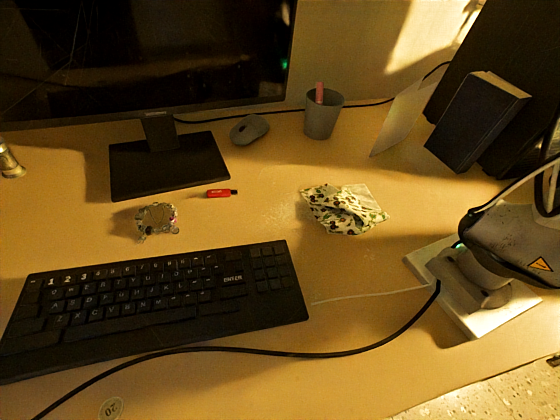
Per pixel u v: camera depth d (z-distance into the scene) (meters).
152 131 0.543
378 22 0.685
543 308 0.434
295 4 0.437
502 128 0.549
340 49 0.707
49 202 0.487
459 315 0.395
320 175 0.593
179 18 0.396
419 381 0.352
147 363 0.340
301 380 0.342
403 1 0.667
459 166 0.621
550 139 0.262
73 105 0.429
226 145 0.633
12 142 0.579
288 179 0.576
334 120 0.638
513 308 0.410
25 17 0.346
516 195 0.602
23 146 0.574
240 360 0.350
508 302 0.415
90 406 0.311
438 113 0.739
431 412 0.962
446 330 0.397
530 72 0.539
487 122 0.549
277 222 0.500
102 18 0.368
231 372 0.341
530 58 0.537
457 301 0.408
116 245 0.443
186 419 0.309
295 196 0.546
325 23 0.649
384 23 0.692
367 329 0.389
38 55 0.374
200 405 0.317
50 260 0.417
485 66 0.612
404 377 0.353
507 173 0.602
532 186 0.626
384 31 0.707
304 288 0.421
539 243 0.323
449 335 0.393
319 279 0.433
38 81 0.393
